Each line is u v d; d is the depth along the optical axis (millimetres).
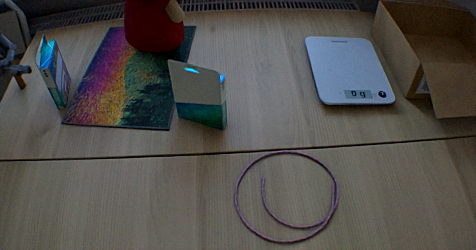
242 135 656
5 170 597
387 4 795
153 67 771
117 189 582
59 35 877
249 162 619
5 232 513
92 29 884
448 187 578
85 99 712
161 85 735
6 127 668
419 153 628
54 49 657
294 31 861
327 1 999
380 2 779
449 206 553
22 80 734
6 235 510
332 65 754
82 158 623
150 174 602
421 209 553
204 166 613
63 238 518
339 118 682
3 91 1016
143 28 714
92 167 609
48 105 707
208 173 605
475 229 518
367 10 1115
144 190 582
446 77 625
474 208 545
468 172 596
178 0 695
